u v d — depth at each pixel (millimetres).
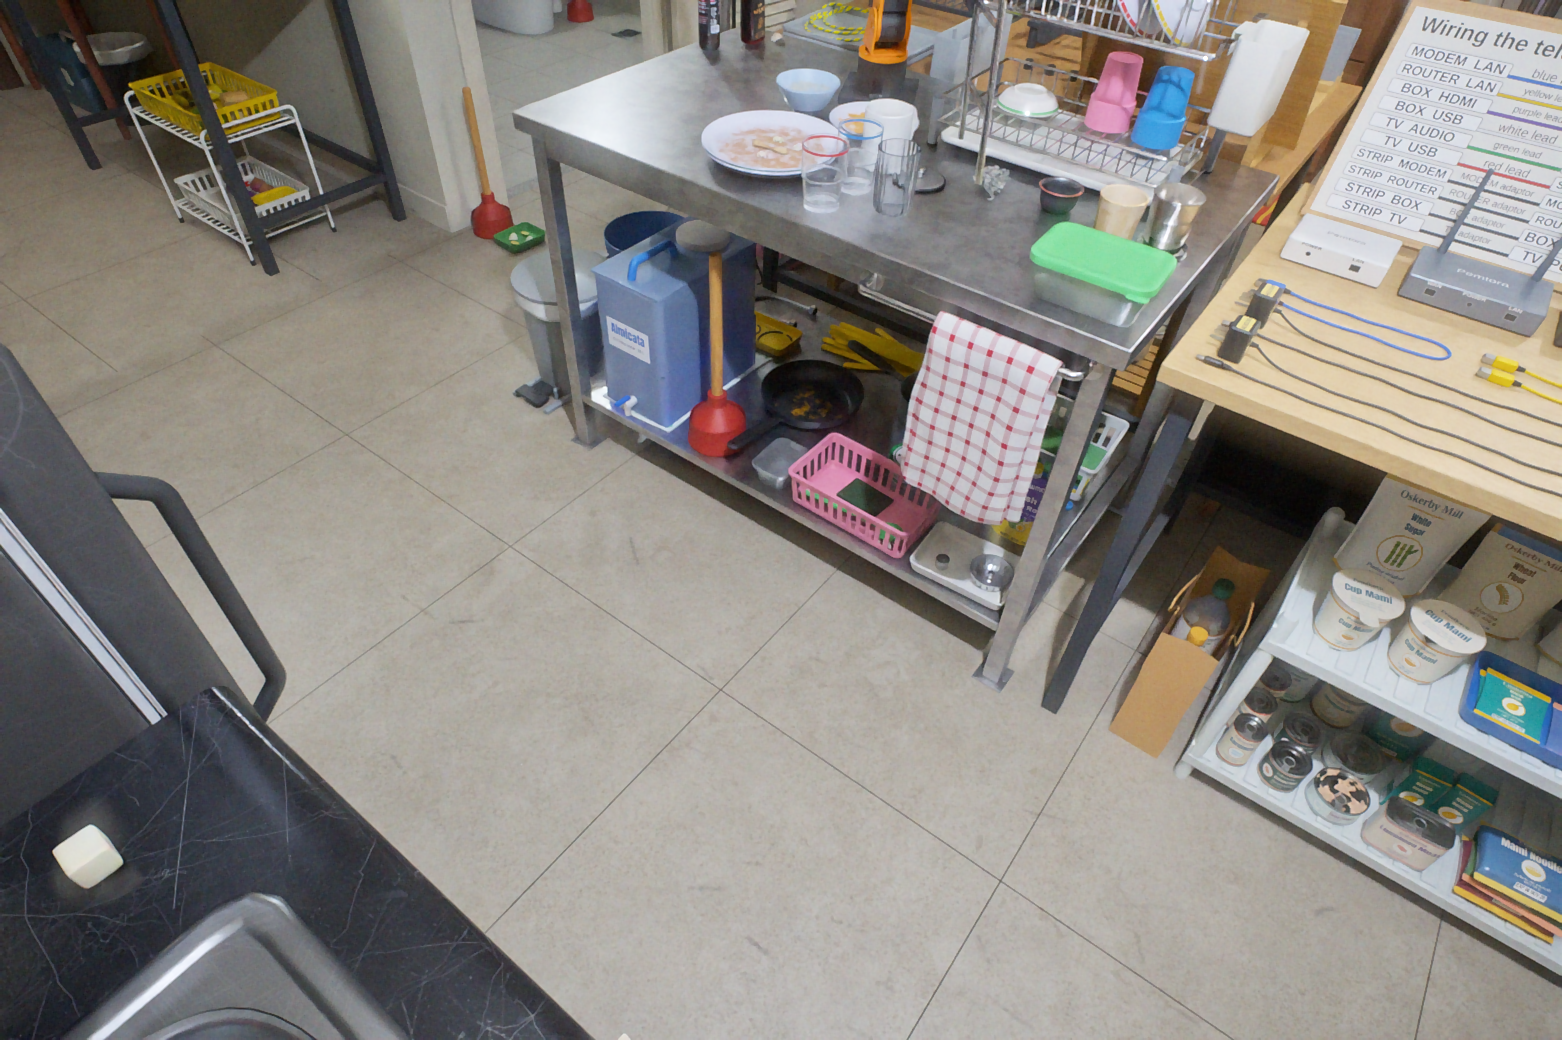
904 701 1720
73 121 3060
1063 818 1561
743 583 1917
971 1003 1346
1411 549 1350
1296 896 1478
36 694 608
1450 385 1137
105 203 3004
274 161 3270
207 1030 529
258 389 2329
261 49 3043
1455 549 1339
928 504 1877
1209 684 1772
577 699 1699
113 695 655
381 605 1842
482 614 1834
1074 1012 1342
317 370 2395
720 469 1932
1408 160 1343
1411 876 1432
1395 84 1339
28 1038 522
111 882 586
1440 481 1024
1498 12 1271
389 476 2113
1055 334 1222
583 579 1910
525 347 2501
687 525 2033
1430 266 1277
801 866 1486
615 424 2277
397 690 1699
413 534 1984
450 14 2598
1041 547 1481
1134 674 1783
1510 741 1218
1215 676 1786
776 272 2508
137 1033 523
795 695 1721
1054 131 1627
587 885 1452
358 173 3091
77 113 3509
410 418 2267
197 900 580
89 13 3720
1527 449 1051
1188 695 1522
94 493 580
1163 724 1601
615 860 1482
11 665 586
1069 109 1767
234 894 583
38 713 615
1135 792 1601
